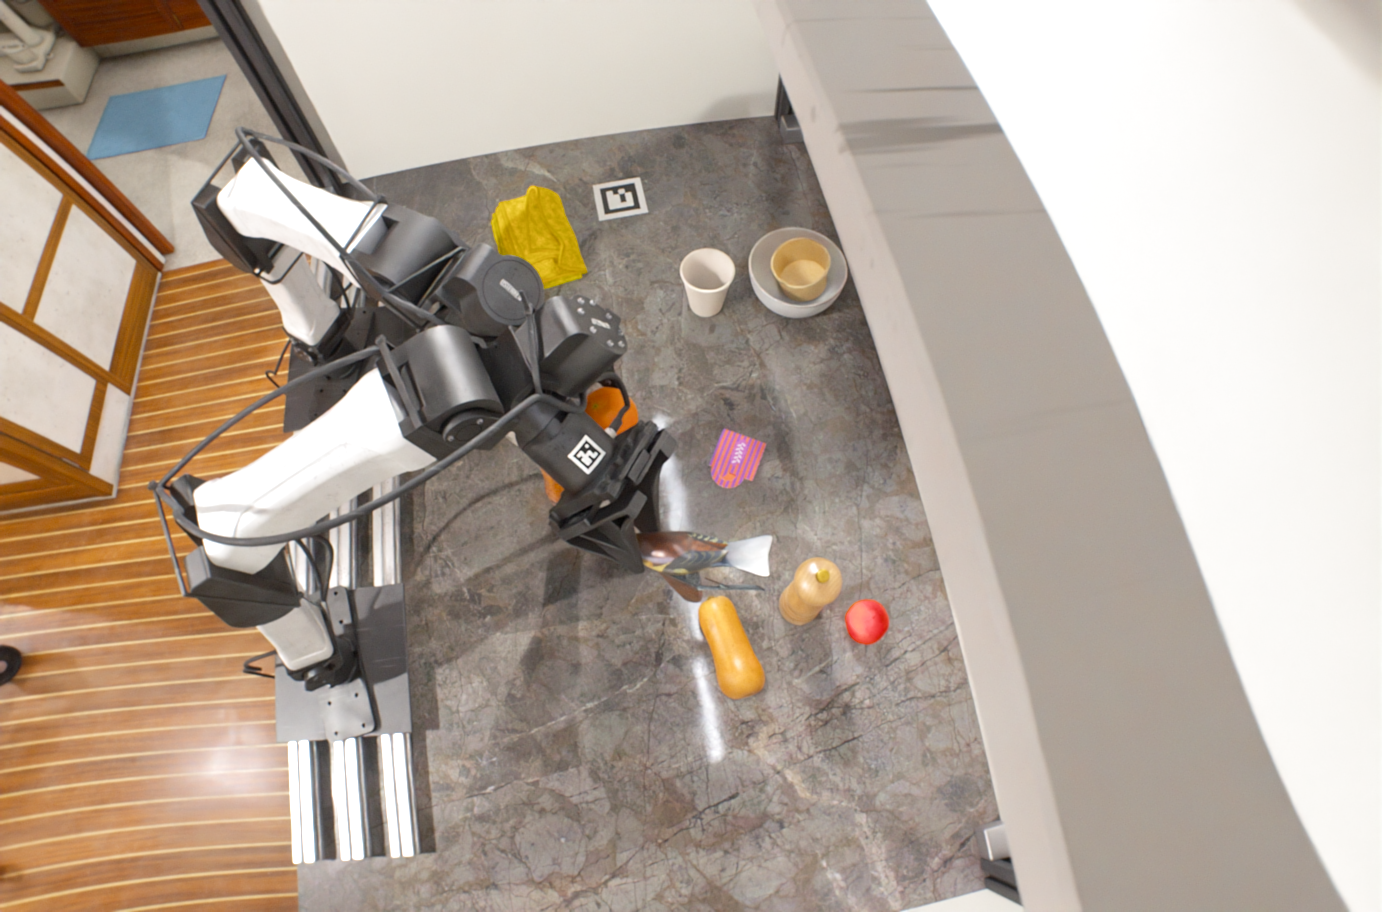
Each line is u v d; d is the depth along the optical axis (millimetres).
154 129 2632
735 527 963
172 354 2168
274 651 775
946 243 112
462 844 803
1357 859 344
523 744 853
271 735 1687
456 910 770
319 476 455
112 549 1893
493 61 1064
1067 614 88
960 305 107
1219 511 413
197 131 2610
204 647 1779
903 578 930
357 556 952
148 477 1987
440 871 789
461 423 459
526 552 953
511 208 1118
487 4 965
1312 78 307
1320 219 315
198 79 2762
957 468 98
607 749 851
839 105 126
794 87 141
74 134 2652
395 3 930
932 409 102
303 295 793
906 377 110
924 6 139
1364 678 325
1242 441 387
